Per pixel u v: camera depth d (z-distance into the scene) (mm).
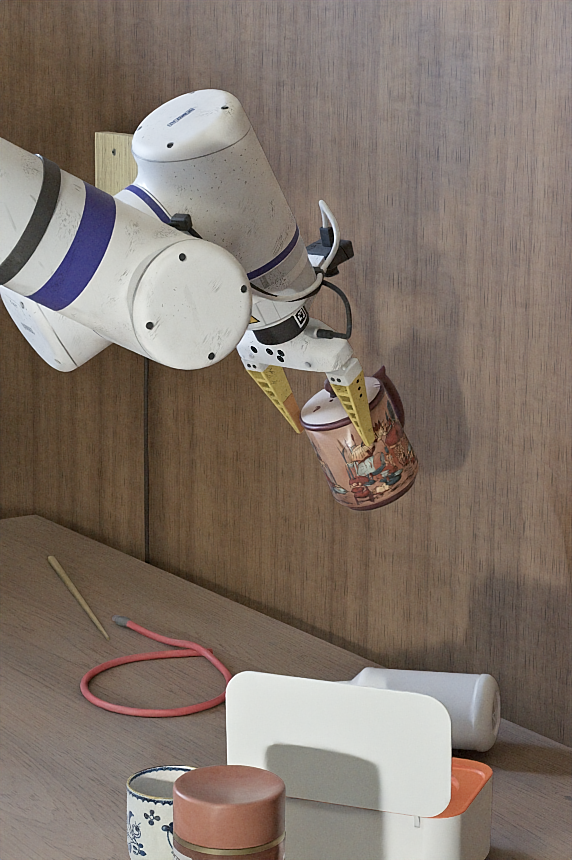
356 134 2161
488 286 2013
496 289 2004
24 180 1488
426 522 2135
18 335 2840
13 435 2886
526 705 2035
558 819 1756
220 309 1555
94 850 1681
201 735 1948
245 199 1709
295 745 1588
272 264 1746
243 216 1715
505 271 1990
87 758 1885
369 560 2224
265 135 2298
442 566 2121
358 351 2200
